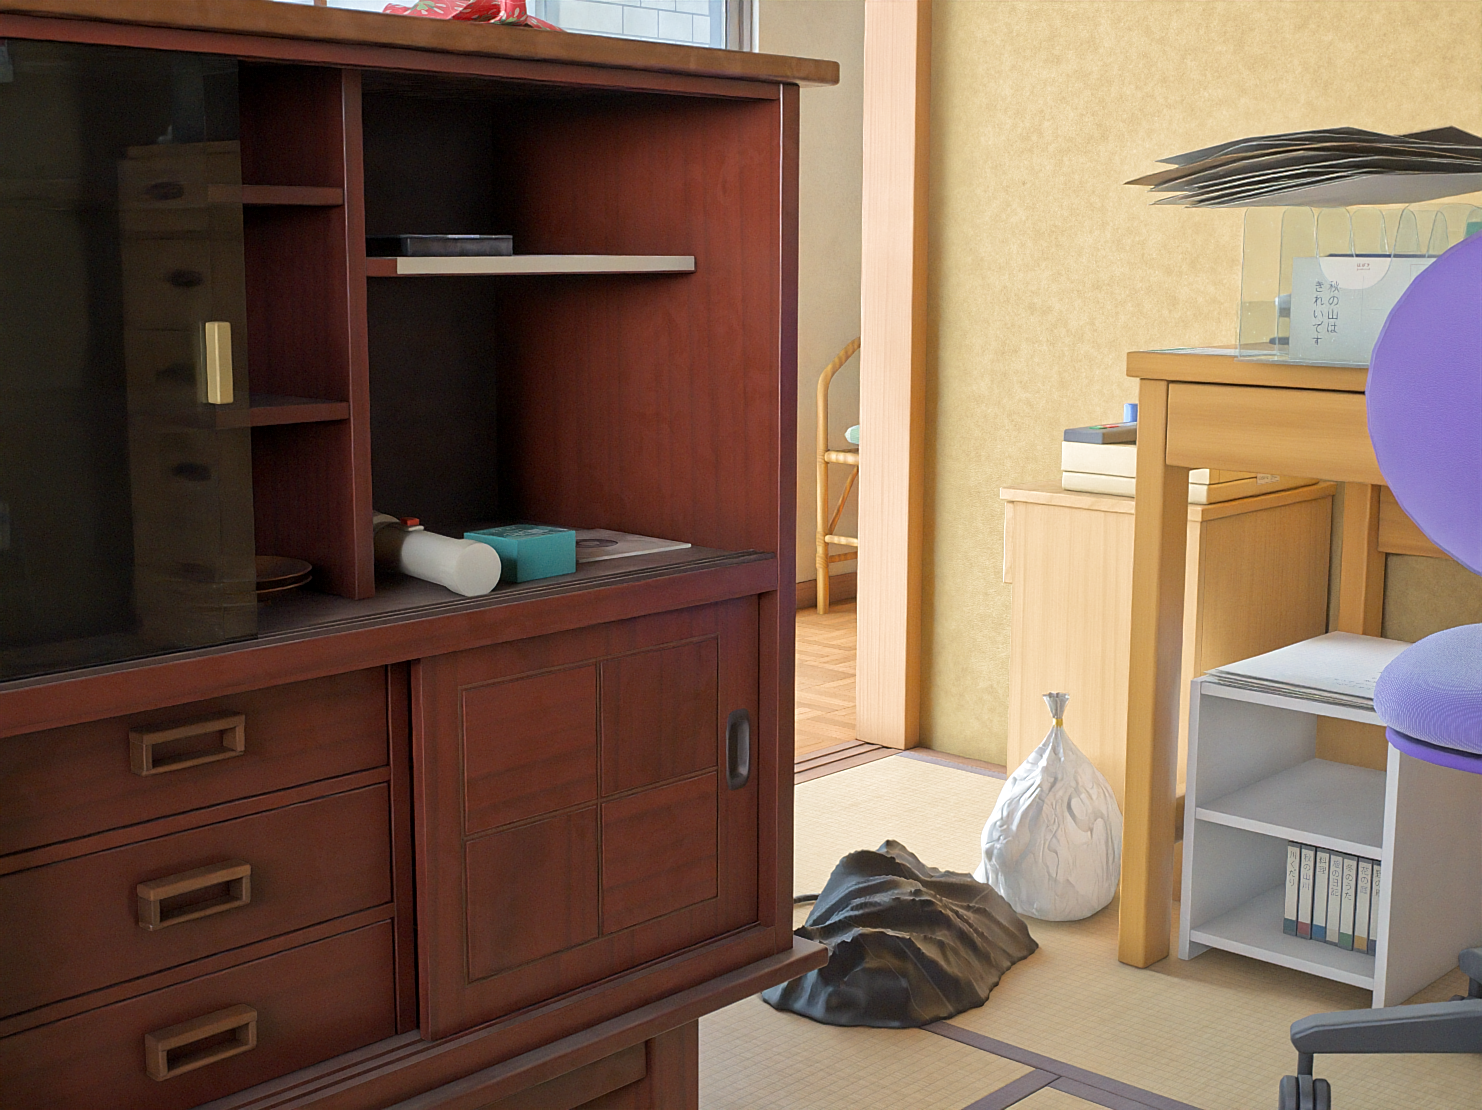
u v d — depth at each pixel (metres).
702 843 1.522
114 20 1.056
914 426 3.064
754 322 1.514
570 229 1.645
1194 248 2.721
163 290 1.462
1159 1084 1.895
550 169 1.654
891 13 2.987
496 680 1.347
